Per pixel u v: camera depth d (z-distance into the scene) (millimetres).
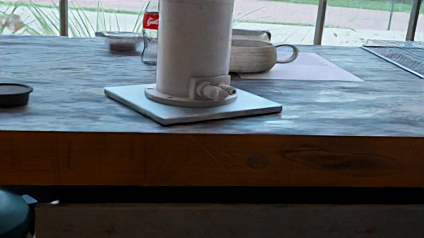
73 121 746
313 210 719
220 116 784
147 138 721
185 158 735
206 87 786
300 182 763
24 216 1142
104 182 736
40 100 835
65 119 752
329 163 758
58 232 696
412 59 1331
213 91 773
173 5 774
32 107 798
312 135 741
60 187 800
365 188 1052
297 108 863
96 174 731
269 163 749
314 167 758
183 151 732
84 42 1334
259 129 752
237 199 1051
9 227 1092
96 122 746
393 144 757
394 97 961
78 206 690
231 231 719
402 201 907
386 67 1219
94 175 731
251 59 1045
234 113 794
